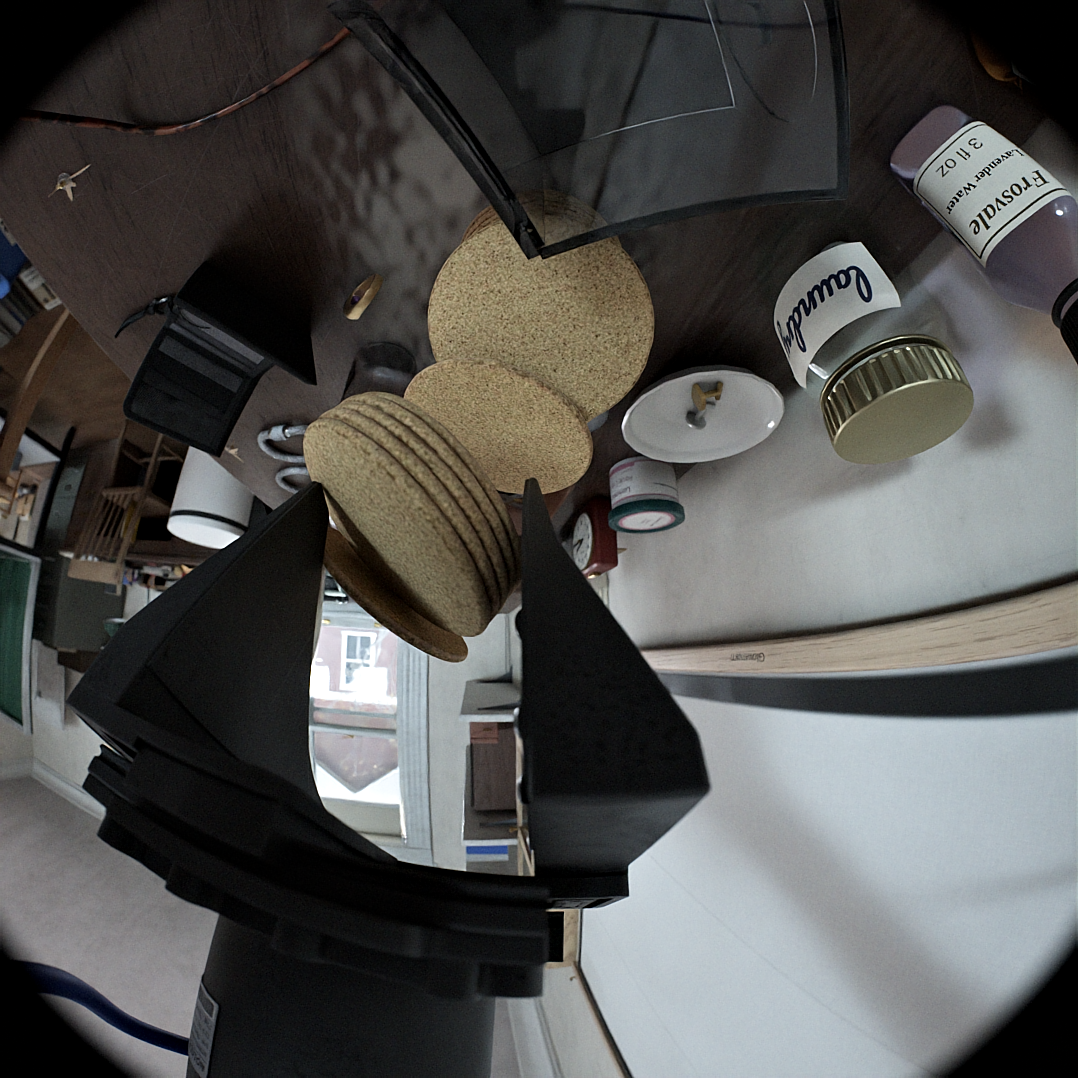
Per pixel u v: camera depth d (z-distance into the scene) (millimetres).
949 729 102
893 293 78
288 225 112
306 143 78
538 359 116
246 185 86
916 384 77
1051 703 53
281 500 412
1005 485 92
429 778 1969
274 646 82
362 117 74
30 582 938
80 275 80
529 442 133
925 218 78
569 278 98
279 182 90
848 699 170
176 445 1662
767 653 240
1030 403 73
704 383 225
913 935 66
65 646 1183
